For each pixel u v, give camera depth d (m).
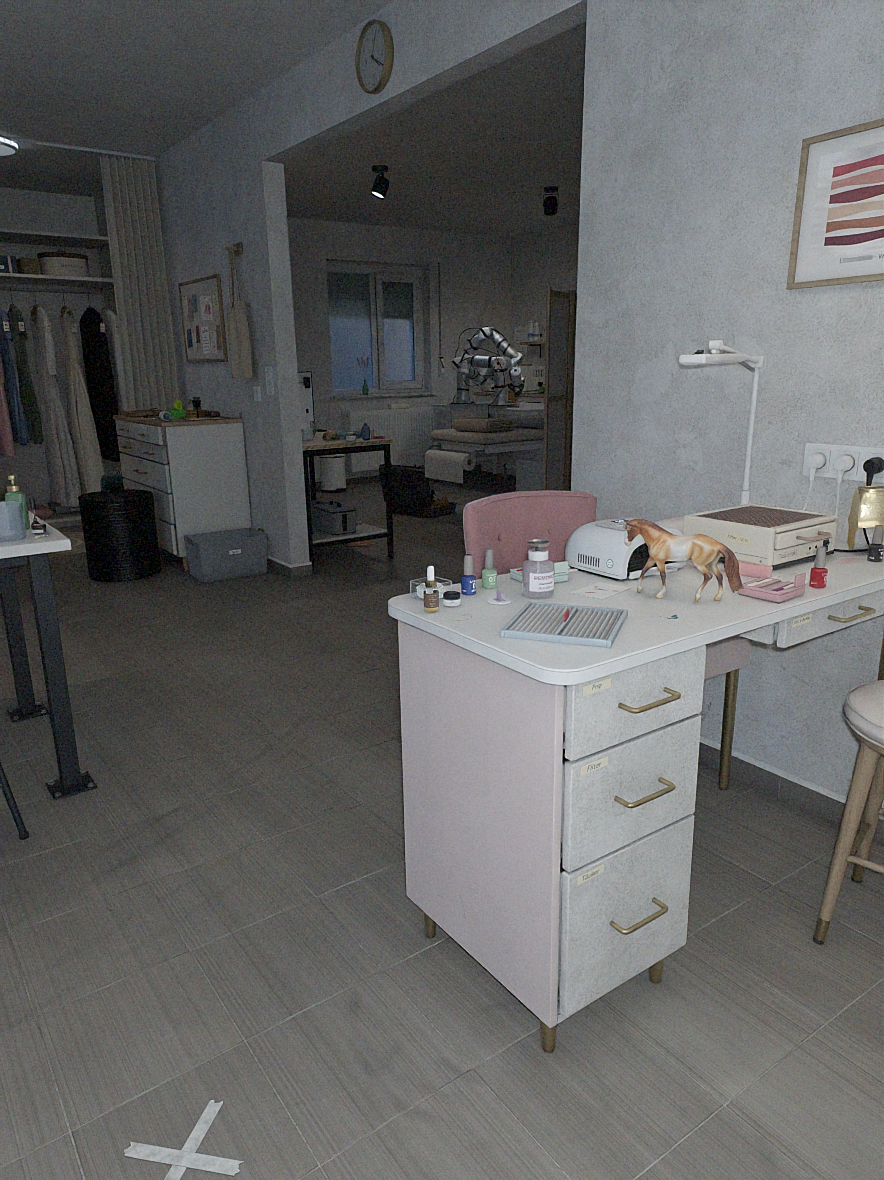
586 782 1.336
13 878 2.058
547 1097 1.422
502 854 1.472
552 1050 1.510
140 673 3.399
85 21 3.341
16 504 2.376
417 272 8.676
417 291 8.698
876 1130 1.364
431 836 1.670
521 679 1.341
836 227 1.961
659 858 1.499
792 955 1.745
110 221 5.368
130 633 3.911
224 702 3.088
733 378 2.251
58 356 6.778
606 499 2.703
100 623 4.074
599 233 2.544
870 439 1.983
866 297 1.939
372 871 2.045
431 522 6.492
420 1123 1.379
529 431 6.221
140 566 4.885
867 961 1.728
